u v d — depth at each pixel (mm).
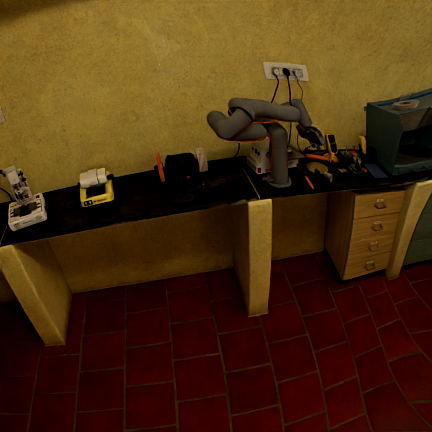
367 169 1542
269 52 1433
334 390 1525
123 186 1919
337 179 1537
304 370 1701
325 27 1265
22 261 1890
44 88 1680
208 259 2386
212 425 1652
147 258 2398
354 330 1739
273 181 1594
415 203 1445
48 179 2039
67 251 2380
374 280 1925
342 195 1729
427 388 1285
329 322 1859
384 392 1344
